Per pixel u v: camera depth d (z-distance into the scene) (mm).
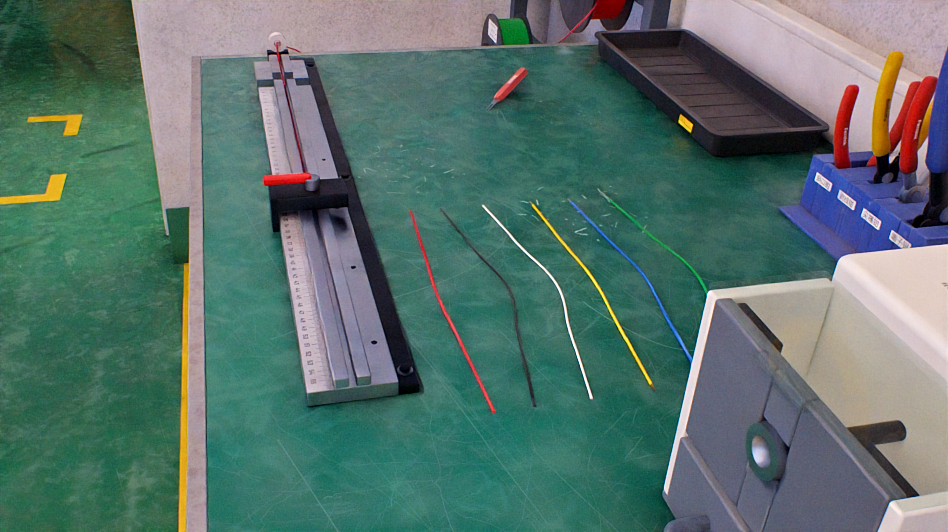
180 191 2080
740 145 940
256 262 728
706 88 1111
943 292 423
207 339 638
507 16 2052
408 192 845
